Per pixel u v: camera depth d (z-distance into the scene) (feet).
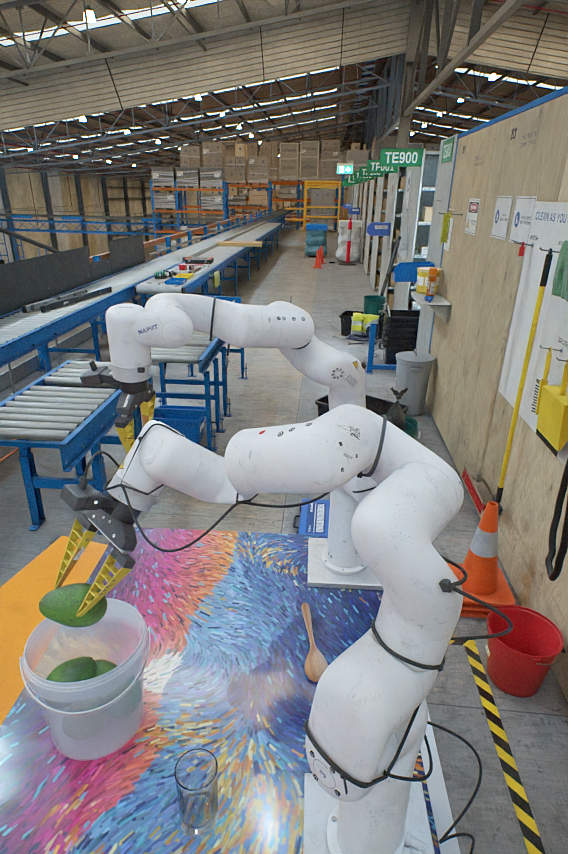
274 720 3.375
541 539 7.832
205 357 12.753
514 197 9.668
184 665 3.752
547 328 7.857
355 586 4.473
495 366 10.211
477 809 5.730
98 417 9.325
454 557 9.616
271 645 3.924
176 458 2.494
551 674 7.327
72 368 11.434
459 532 10.328
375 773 2.065
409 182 22.162
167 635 4.001
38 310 16.503
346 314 25.195
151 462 2.506
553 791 5.921
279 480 2.081
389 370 19.748
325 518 10.366
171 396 14.208
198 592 4.429
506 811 5.720
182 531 5.217
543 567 7.729
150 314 3.196
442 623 1.887
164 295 3.446
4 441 8.787
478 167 12.103
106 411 9.663
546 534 7.673
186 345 13.162
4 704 4.784
